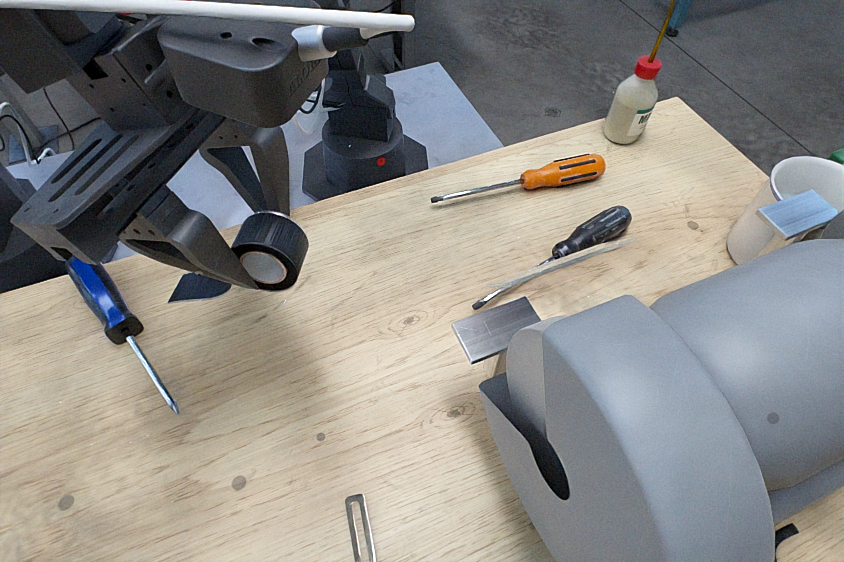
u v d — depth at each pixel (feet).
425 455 1.360
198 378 1.476
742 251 1.682
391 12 6.251
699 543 0.655
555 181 1.870
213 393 1.451
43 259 2.239
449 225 1.813
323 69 0.678
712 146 2.065
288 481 1.319
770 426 0.843
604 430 0.703
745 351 0.869
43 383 1.462
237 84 0.587
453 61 7.268
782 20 7.988
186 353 1.520
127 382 1.467
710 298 0.958
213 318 1.589
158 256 0.918
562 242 1.679
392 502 1.293
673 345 0.737
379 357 1.520
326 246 1.754
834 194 1.622
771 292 0.938
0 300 1.617
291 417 1.414
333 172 2.656
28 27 0.623
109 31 0.734
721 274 1.057
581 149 2.046
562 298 1.645
